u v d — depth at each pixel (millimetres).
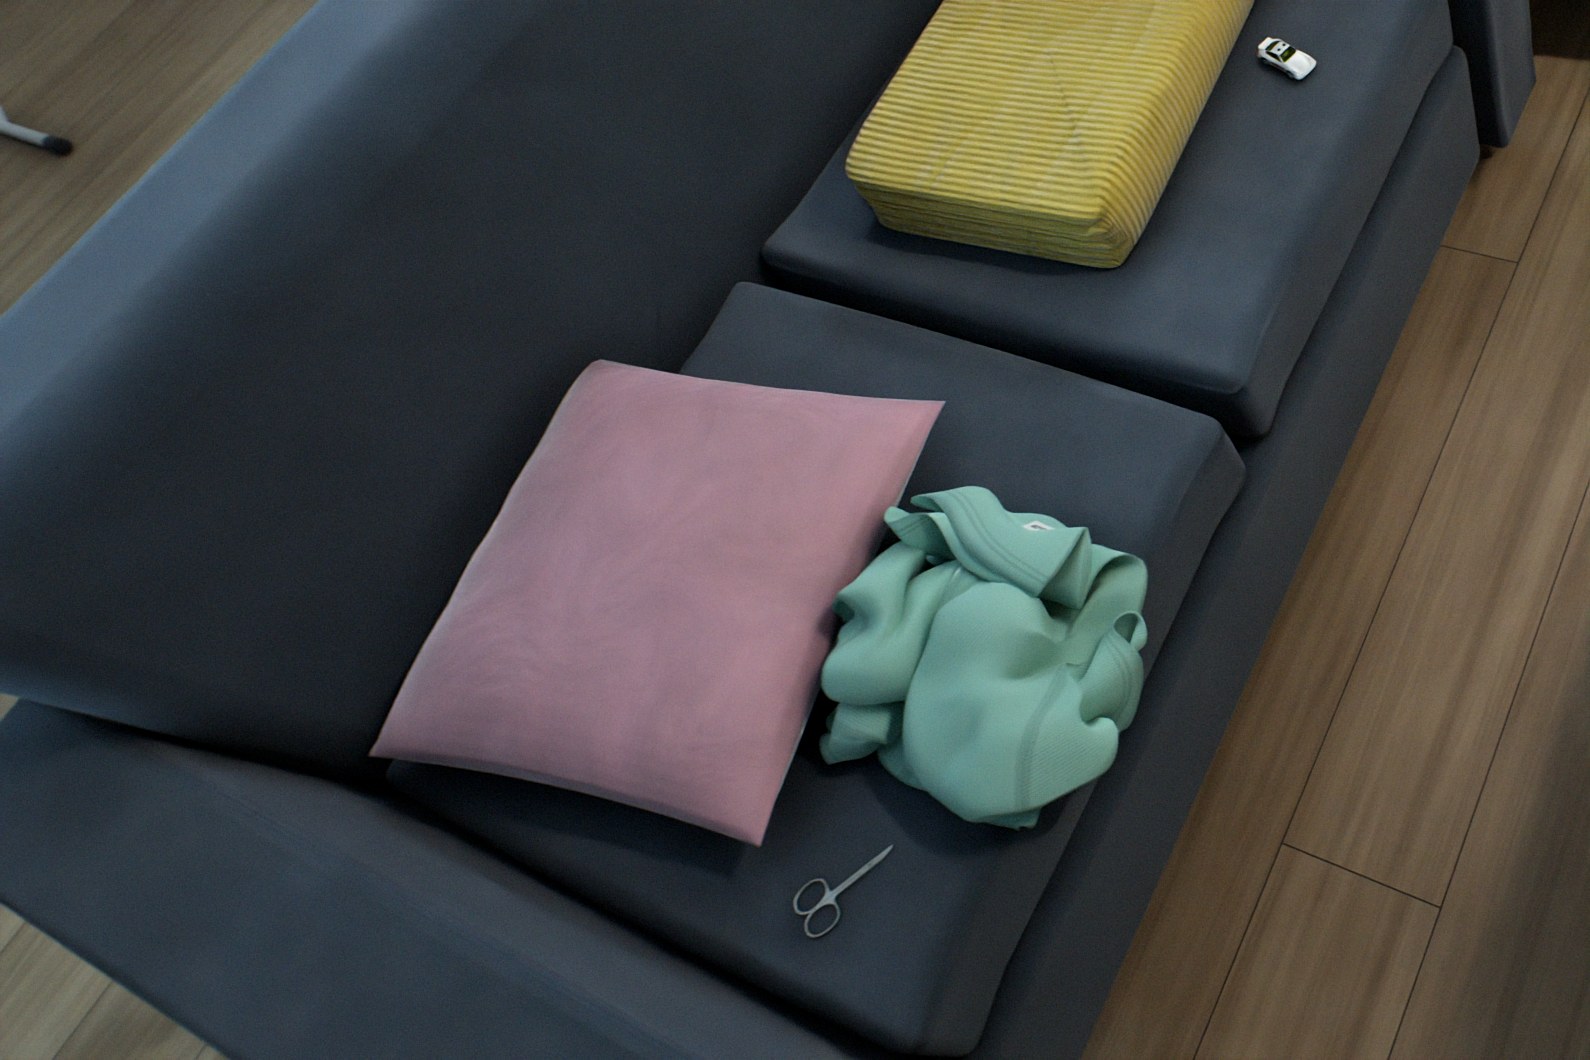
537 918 945
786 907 983
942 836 989
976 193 1208
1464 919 1295
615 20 1143
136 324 899
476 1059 804
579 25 1113
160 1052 1467
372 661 1088
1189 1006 1299
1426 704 1412
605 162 1170
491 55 1051
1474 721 1394
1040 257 1261
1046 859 1046
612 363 1208
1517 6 1536
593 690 991
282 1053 828
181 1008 856
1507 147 1787
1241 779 1406
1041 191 1192
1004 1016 1044
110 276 923
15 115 2471
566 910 1005
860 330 1260
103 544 891
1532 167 1761
